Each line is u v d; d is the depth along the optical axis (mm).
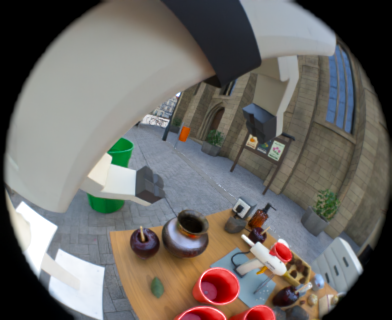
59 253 305
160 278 219
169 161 3332
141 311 106
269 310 98
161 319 102
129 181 61
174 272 253
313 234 1982
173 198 1883
